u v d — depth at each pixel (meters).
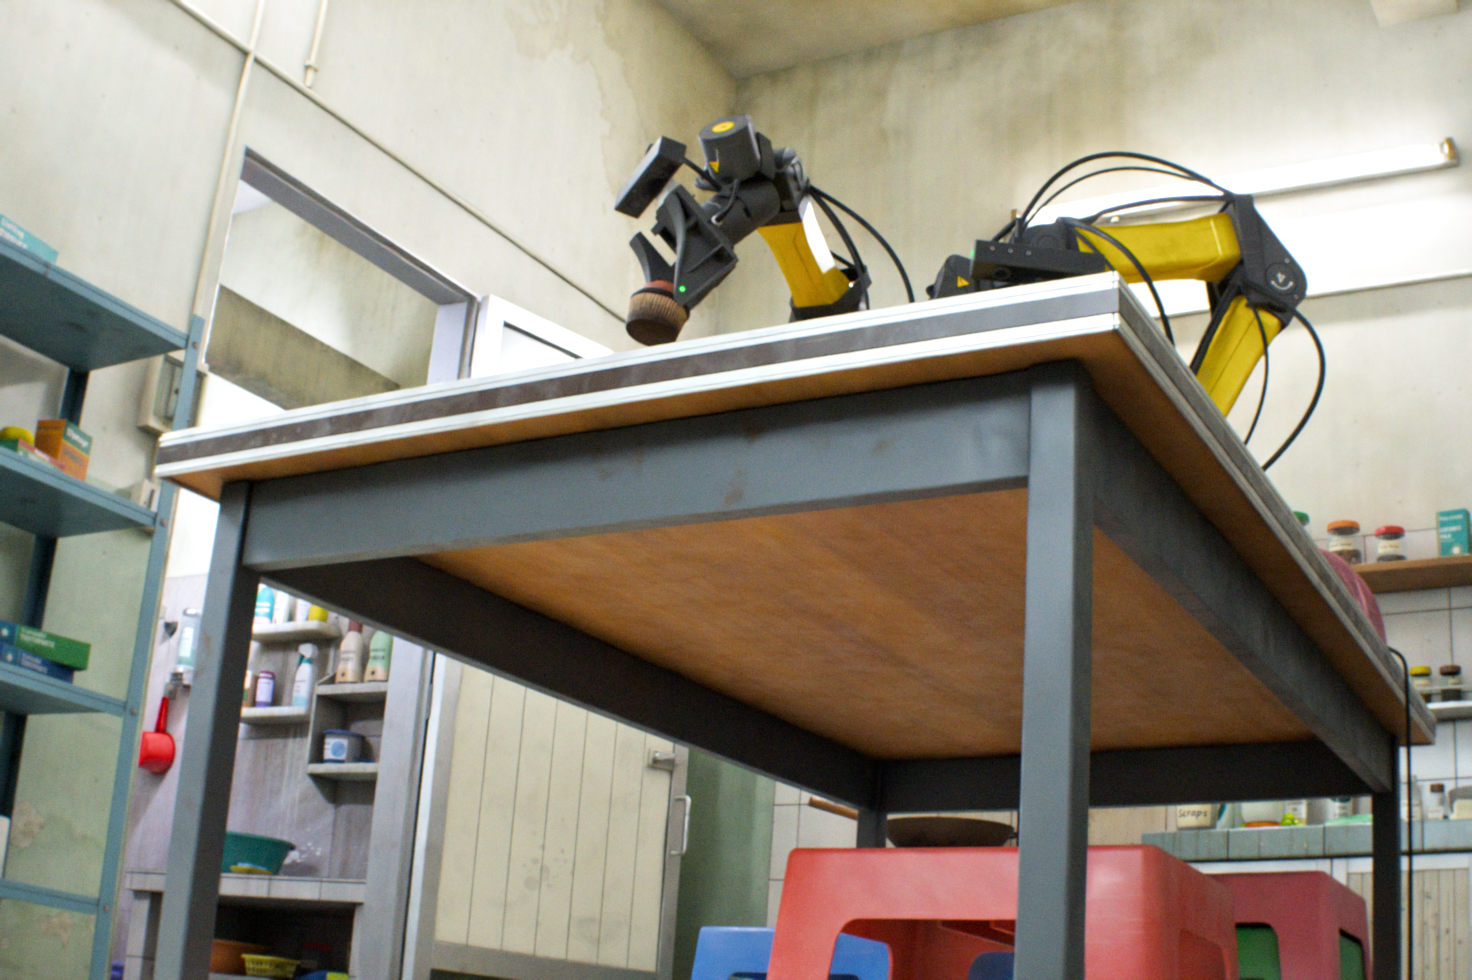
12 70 3.022
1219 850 3.463
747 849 4.659
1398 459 4.106
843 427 1.125
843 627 1.698
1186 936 1.352
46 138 3.087
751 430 1.159
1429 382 4.123
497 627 1.661
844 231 2.050
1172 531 1.223
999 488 1.072
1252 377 4.362
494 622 1.658
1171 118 4.706
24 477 2.658
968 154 5.000
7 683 2.619
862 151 5.191
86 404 3.131
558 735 4.145
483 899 3.888
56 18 3.122
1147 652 1.718
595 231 4.720
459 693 3.938
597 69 4.804
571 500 1.216
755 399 1.153
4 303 2.808
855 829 4.513
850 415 1.125
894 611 1.630
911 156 5.097
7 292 2.764
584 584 1.612
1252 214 1.761
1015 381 1.073
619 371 1.170
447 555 1.553
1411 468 4.083
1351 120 4.434
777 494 1.134
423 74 4.116
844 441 1.121
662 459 1.188
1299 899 1.627
